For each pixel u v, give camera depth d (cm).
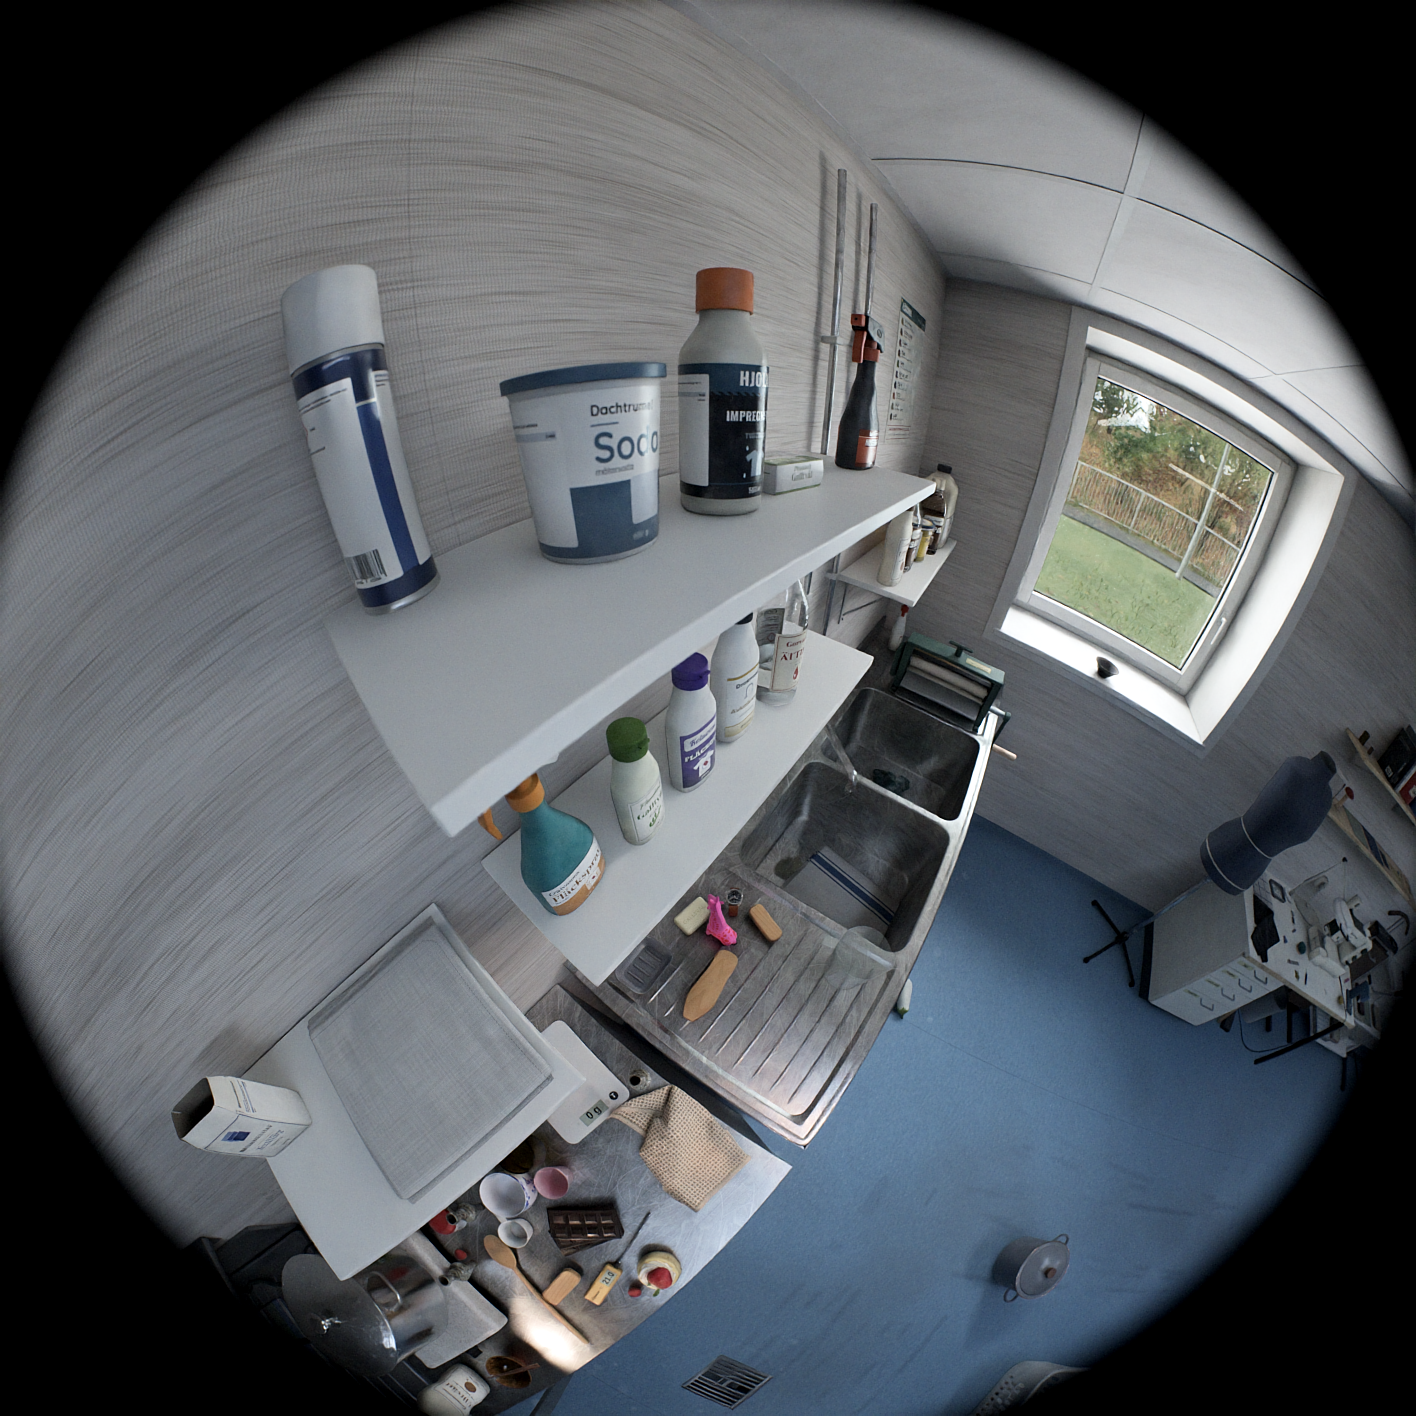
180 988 14.9
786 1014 75.5
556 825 36.4
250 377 10.5
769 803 114.5
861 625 152.0
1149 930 140.6
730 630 50.8
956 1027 133.7
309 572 20.7
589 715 16.7
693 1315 53.6
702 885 97.9
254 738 20.8
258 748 21.3
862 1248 71.4
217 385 8.9
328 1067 24.6
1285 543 53.3
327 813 28.4
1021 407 96.7
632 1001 77.3
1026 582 156.7
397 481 18.4
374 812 32.8
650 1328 48.0
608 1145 54.5
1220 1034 83.5
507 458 29.6
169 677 13.6
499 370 24.4
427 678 17.0
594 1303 28.2
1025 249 44.0
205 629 15.3
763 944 87.2
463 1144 22.9
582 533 23.5
